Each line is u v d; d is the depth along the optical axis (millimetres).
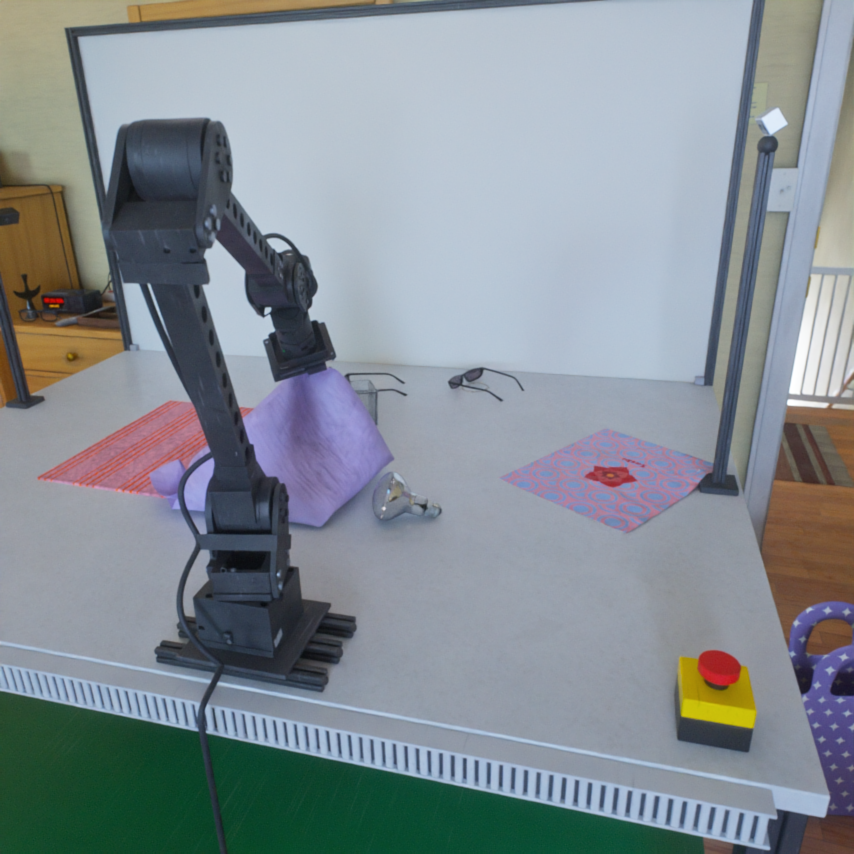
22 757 1499
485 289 1796
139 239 589
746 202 2092
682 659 782
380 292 1873
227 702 823
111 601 1001
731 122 1523
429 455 1406
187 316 645
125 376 1912
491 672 851
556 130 1619
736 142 1516
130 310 2097
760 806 680
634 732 762
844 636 2124
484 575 1032
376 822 1335
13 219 1631
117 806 1384
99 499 1279
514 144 1653
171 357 735
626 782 709
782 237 2096
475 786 758
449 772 762
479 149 1677
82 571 1071
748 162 2053
